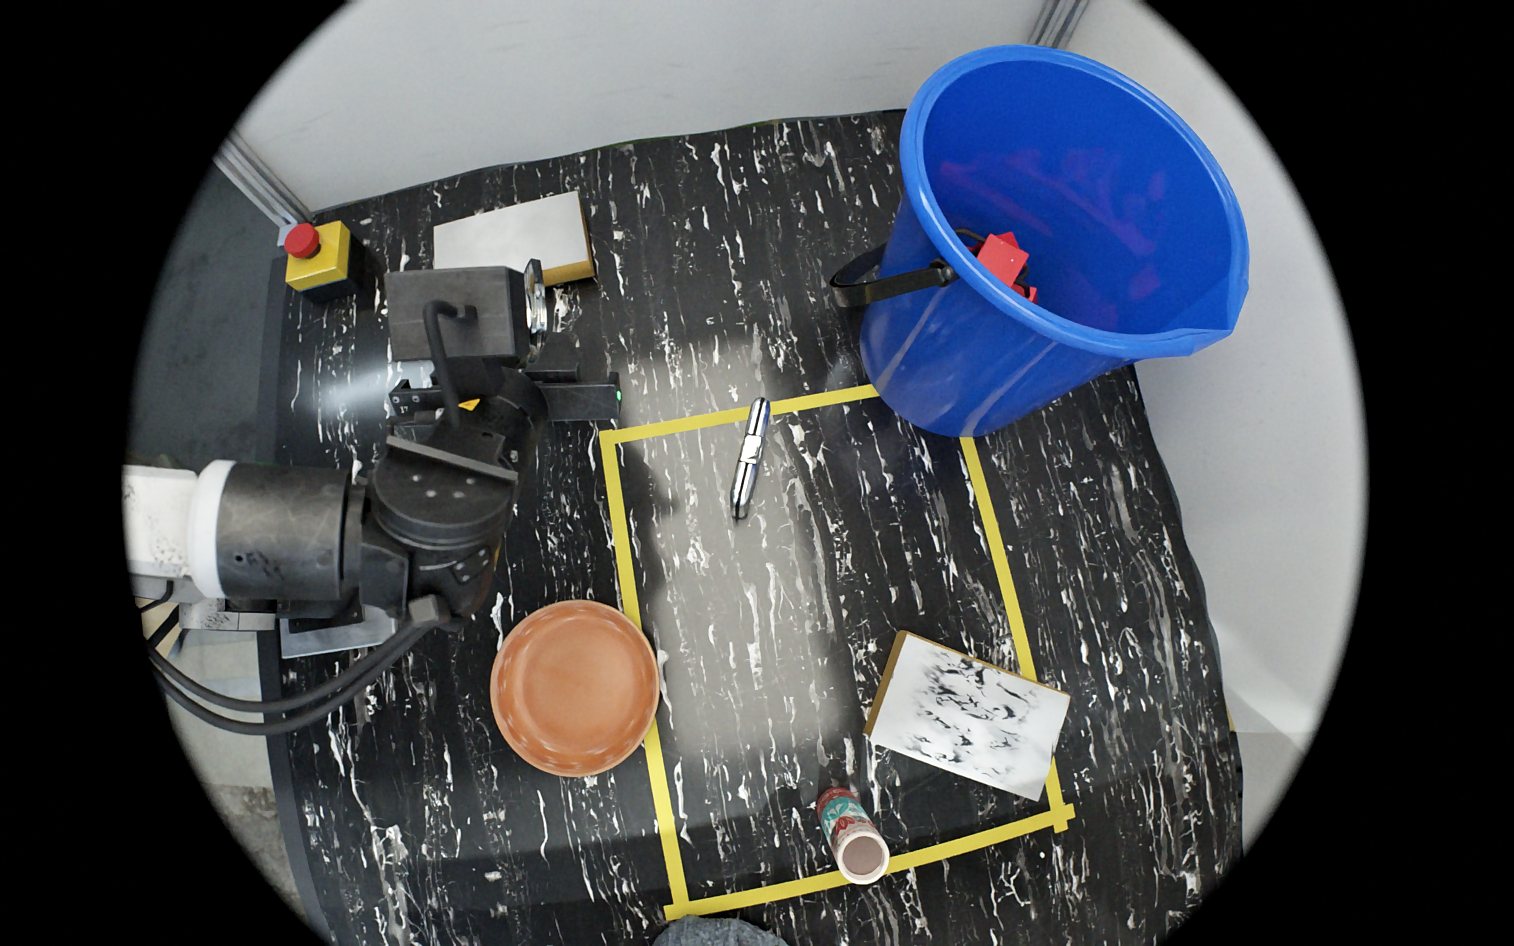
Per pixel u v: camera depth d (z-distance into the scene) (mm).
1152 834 487
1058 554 552
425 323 227
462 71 513
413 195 637
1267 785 458
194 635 1300
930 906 473
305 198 607
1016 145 455
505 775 493
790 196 643
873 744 507
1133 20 454
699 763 501
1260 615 470
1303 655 418
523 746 478
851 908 472
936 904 473
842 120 673
